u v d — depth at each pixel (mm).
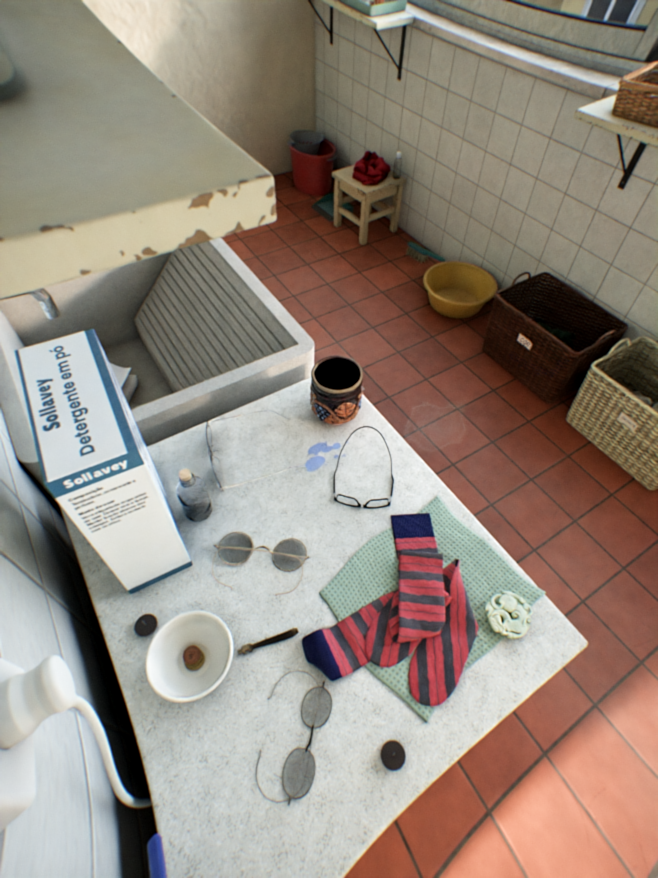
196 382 1156
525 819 1210
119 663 606
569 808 1229
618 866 1192
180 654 608
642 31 1654
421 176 2600
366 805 528
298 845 509
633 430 1742
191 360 1179
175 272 1267
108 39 289
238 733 564
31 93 236
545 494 1780
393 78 2488
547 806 1227
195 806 525
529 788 1242
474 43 1994
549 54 1862
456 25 2106
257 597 662
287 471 790
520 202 2154
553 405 2056
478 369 2180
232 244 2751
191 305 1208
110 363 1251
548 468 1853
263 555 699
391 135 2665
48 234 168
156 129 223
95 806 498
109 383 532
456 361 2209
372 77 2610
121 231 181
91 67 263
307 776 541
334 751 556
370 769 546
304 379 1008
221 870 501
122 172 196
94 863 471
